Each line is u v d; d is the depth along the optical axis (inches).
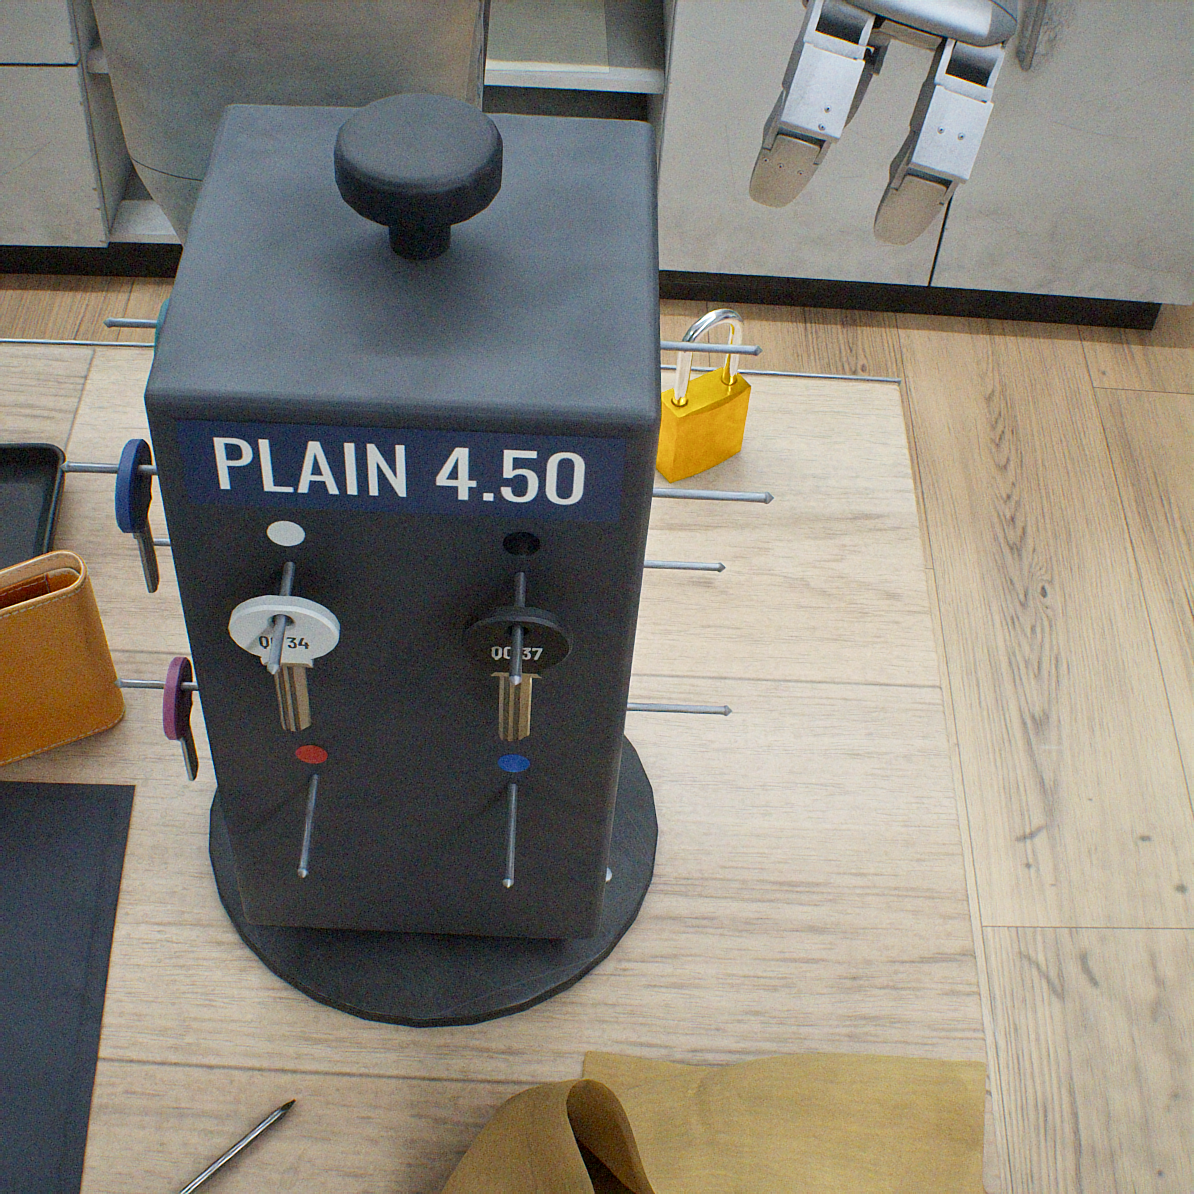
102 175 82.24
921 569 30.56
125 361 32.77
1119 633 77.14
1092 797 71.41
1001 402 86.24
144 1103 23.48
